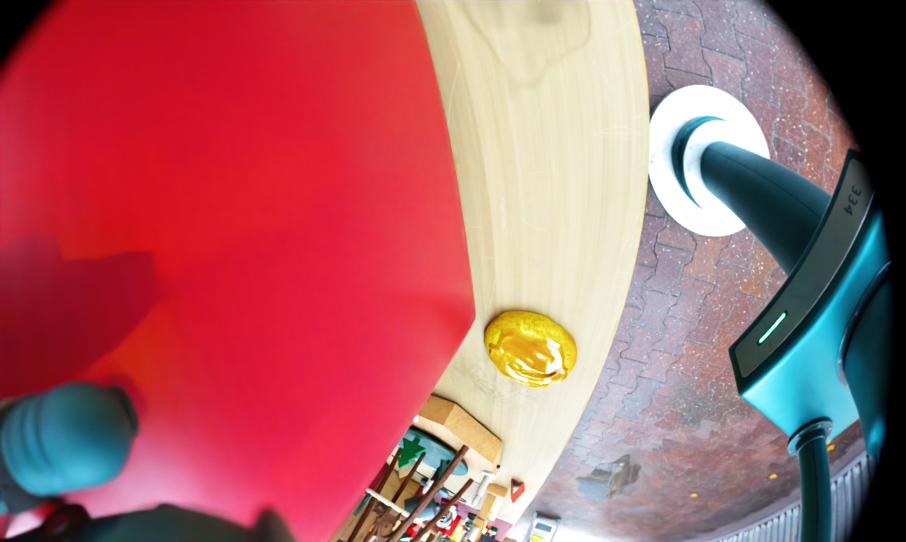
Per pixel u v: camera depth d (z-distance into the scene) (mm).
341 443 120
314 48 57
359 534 2513
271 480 88
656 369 961
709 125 261
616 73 67
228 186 56
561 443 305
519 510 627
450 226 164
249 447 78
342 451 122
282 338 83
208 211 54
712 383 766
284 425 90
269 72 51
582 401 236
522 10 66
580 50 69
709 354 722
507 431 357
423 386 180
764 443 588
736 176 208
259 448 82
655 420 1125
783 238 114
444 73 115
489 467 375
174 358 54
